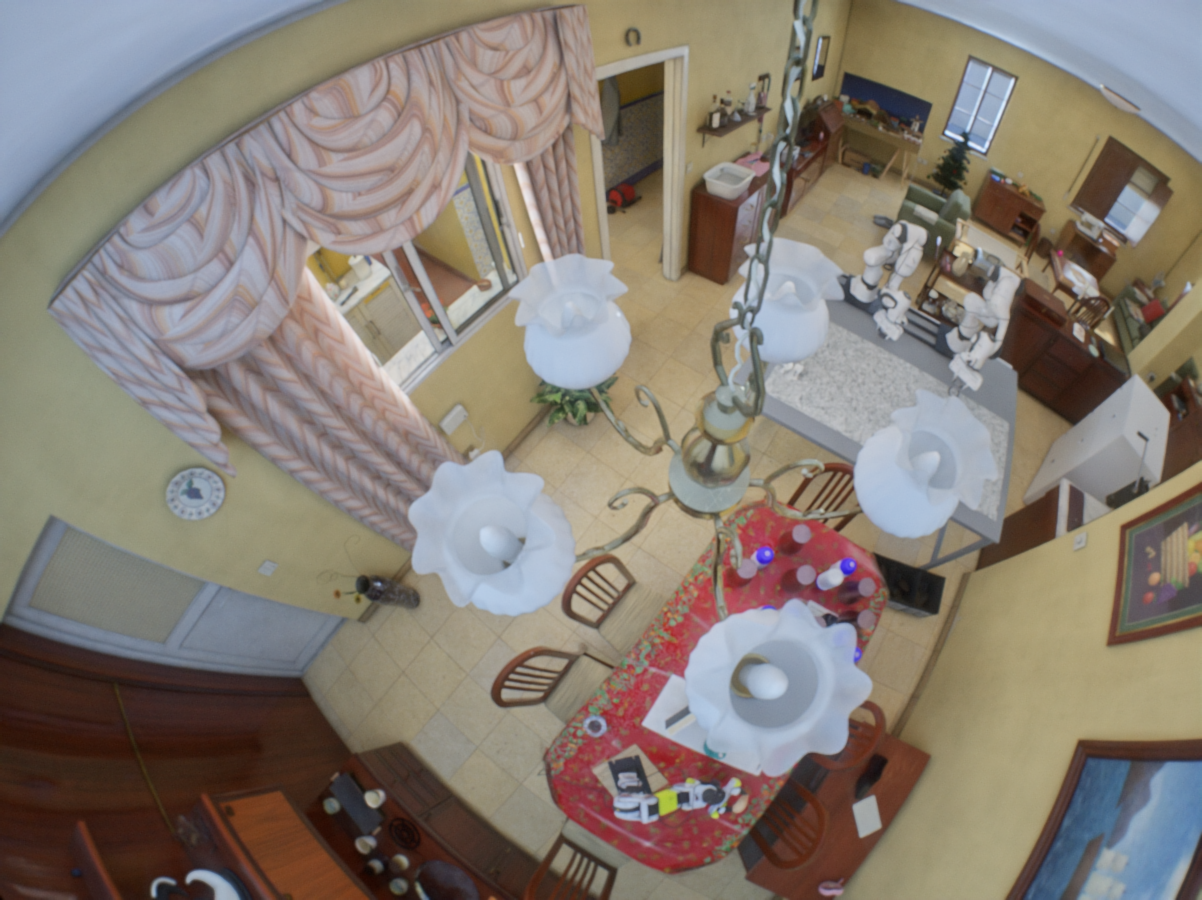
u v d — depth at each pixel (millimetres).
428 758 1540
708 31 2170
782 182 186
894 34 3954
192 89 454
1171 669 448
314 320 1099
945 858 660
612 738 1226
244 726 948
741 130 3351
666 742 1220
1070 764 556
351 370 1361
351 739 1506
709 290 3718
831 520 2507
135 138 376
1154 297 3350
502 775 1546
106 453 524
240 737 869
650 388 3105
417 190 1086
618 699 1326
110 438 535
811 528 1749
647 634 1490
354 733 1536
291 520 1334
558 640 2075
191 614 948
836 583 1431
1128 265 3632
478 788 1475
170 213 484
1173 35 131
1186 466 1957
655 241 4142
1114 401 1985
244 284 707
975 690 1328
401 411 1647
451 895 775
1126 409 1708
